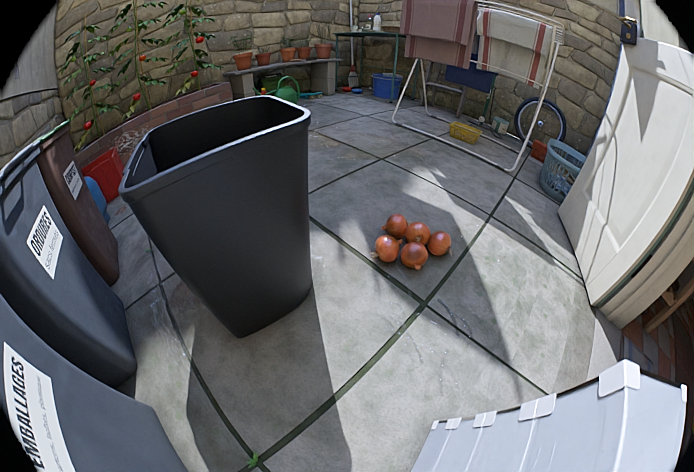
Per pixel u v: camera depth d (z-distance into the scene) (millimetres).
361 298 583
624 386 61
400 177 991
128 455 143
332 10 1721
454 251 707
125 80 823
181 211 231
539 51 680
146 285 553
